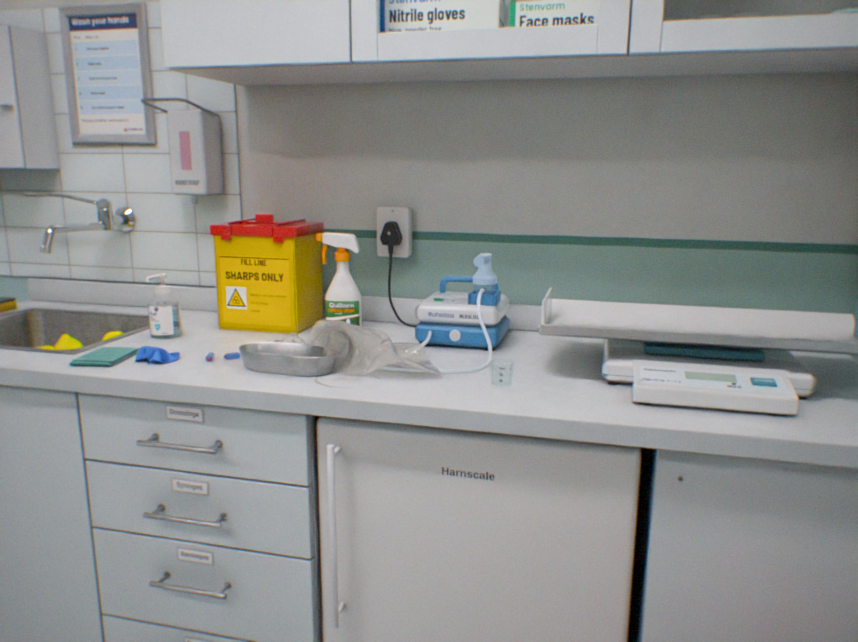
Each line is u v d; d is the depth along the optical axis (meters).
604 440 1.058
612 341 1.355
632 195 1.546
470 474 1.155
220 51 1.373
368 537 1.229
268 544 1.266
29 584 1.432
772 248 1.499
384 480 1.197
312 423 1.216
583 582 1.146
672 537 1.097
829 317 1.343
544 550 1.151
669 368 1.175
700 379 1.133
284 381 1.245
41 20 1.803
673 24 1.169
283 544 1.258
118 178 1.844
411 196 1.669
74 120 1.826
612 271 1.591
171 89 1.754
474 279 1.449
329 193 1.718
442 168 1.637
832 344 1.119
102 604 1.395
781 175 1.465
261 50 1.353
